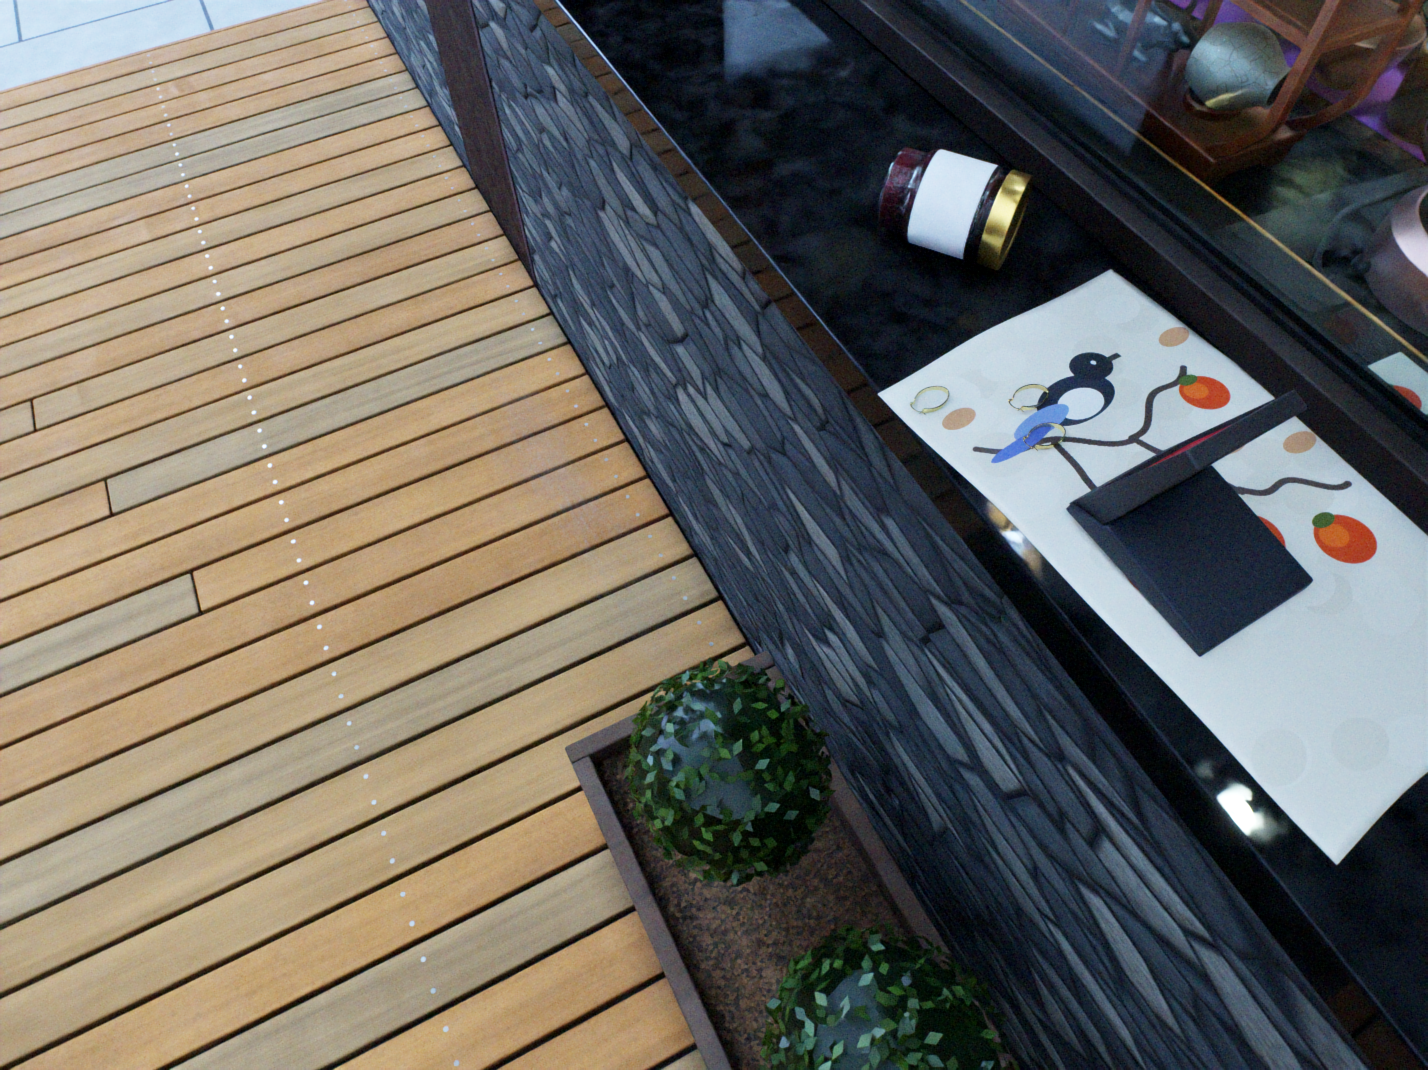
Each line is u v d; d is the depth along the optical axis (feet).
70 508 5.758
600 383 6.068
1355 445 2.034
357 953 4.301
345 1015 4.157
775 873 2.675
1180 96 2.856
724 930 3.137
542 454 5.889
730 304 3.282
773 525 3.872
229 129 7.943
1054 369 2.251
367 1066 4.044
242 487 5.810
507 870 4.492
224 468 5.898
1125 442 2.123
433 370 6.313
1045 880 2.801
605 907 4.386
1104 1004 2.767
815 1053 2.227
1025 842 2.825
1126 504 1.839
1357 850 1.616
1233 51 2.612
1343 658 1.816
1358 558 1.939
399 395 6.197
